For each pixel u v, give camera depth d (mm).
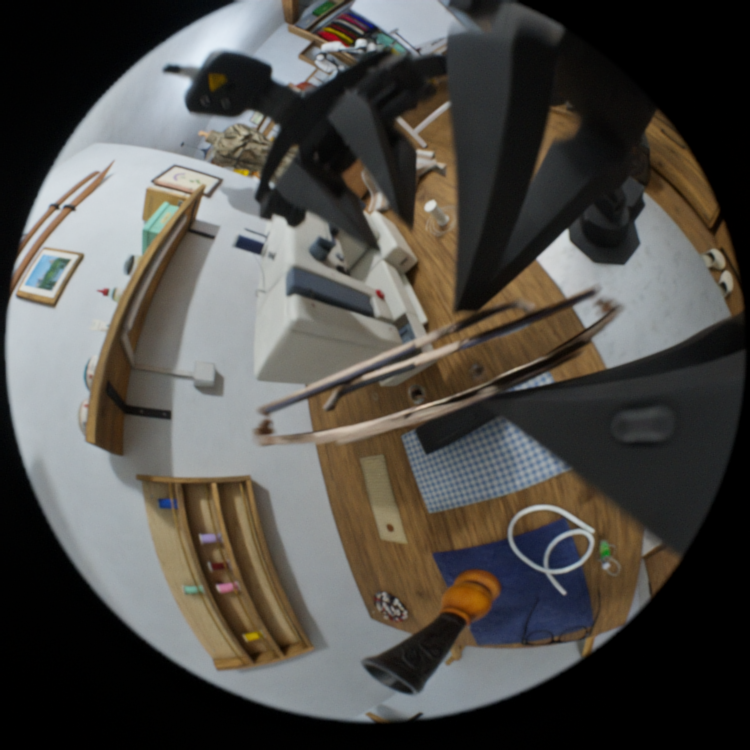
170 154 658
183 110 878
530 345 273
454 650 233
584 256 326
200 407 456
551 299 254
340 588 389
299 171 83
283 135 90
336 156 110
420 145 1555
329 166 114
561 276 372
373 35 1086
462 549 267
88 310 243
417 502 360
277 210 130
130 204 409
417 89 66
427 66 79
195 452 388
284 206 138
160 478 258
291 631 206
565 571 121
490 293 61
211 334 576
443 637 102
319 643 207
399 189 71
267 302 228
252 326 707
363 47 612
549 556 159
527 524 211
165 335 453
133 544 125
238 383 575
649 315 204
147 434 310
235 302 697
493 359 314
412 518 359
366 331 216
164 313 471
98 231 272
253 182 1195
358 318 218
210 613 122
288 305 172
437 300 406
